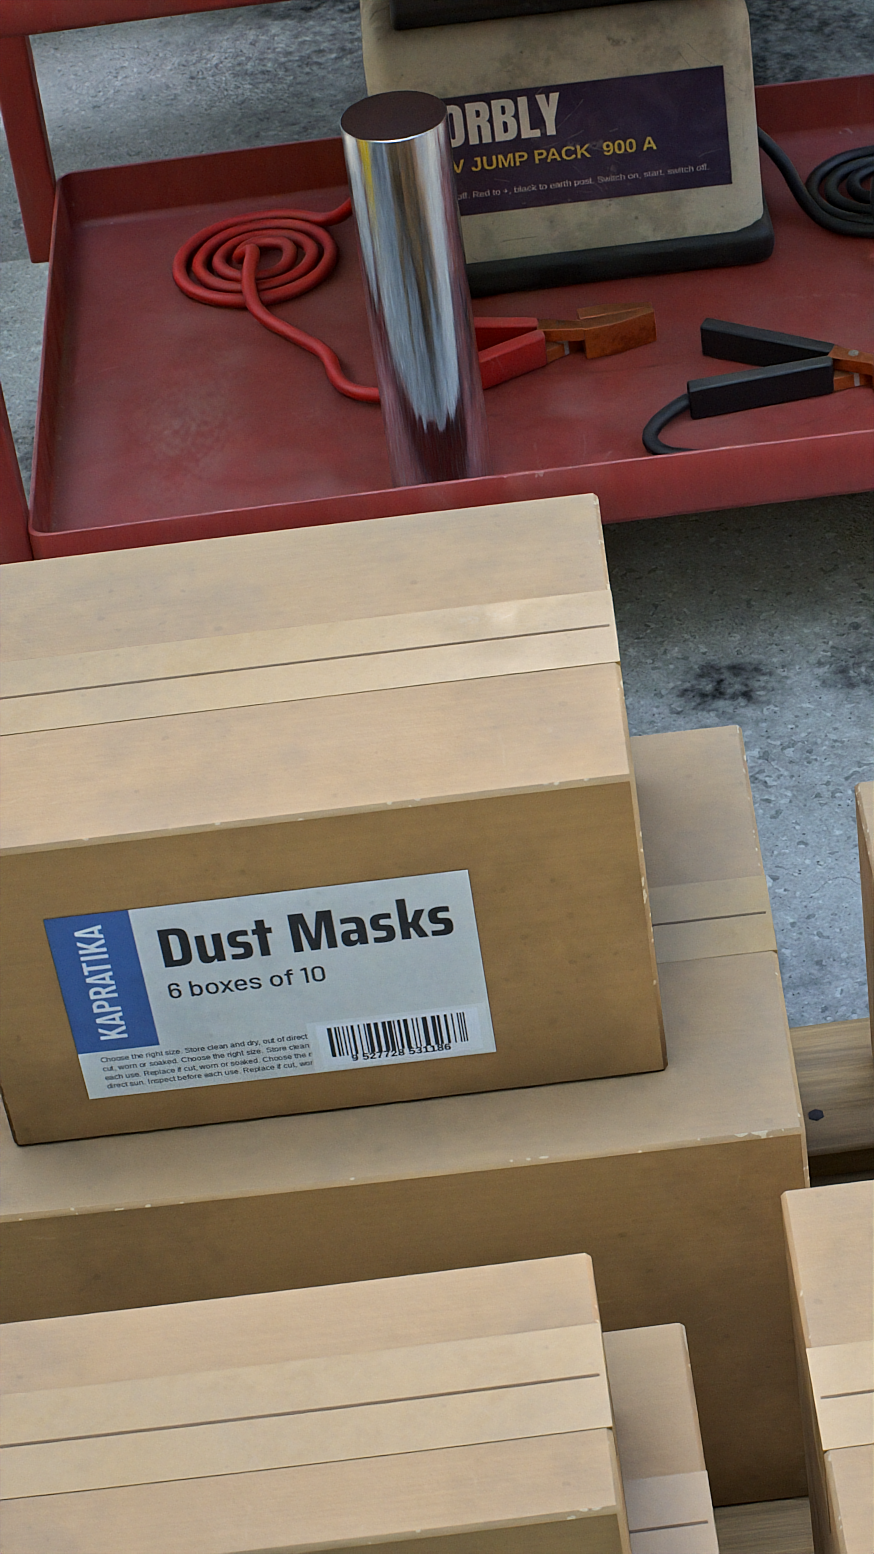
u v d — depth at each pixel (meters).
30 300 2.607
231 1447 1.185
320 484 2.138
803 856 2.064
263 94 2.843
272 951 1.351
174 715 1.366
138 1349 1.222
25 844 1.309
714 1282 1.433
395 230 1.986
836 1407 1.234
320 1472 1.175
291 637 1.402
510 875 1.345
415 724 1.355
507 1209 1.394
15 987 1.346
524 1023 1.391
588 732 1.346
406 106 1.982
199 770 1.339
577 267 2.287
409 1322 1.228
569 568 1.430
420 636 1.398
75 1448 1.186
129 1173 1.383
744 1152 1.391
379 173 1.965
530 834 1.334
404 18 2.185
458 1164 1.380
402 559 1.441
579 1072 1.410
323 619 1.411
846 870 2.053
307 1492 1.168
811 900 2.034
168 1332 1.228
